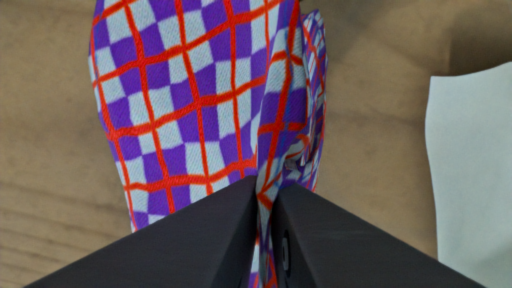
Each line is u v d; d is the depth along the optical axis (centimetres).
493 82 24.6
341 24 25.0
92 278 9.8
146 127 16.4
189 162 15.8
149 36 16.4
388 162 26.2
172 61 16.1
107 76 16.8
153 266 10.3
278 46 14.0
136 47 16.5
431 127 24.8
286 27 14.0
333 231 11.6
